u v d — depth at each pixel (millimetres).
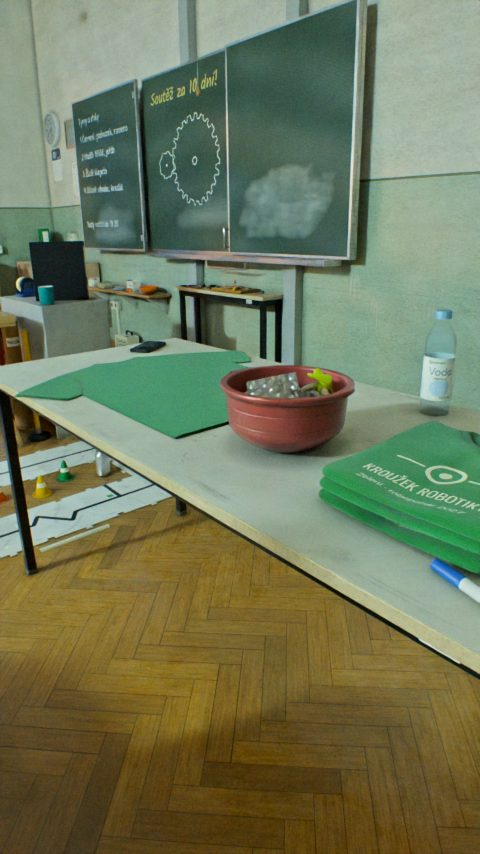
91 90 4683
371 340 3070
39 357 3077
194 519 2255
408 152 2648
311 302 3341
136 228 4331
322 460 997
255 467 971
